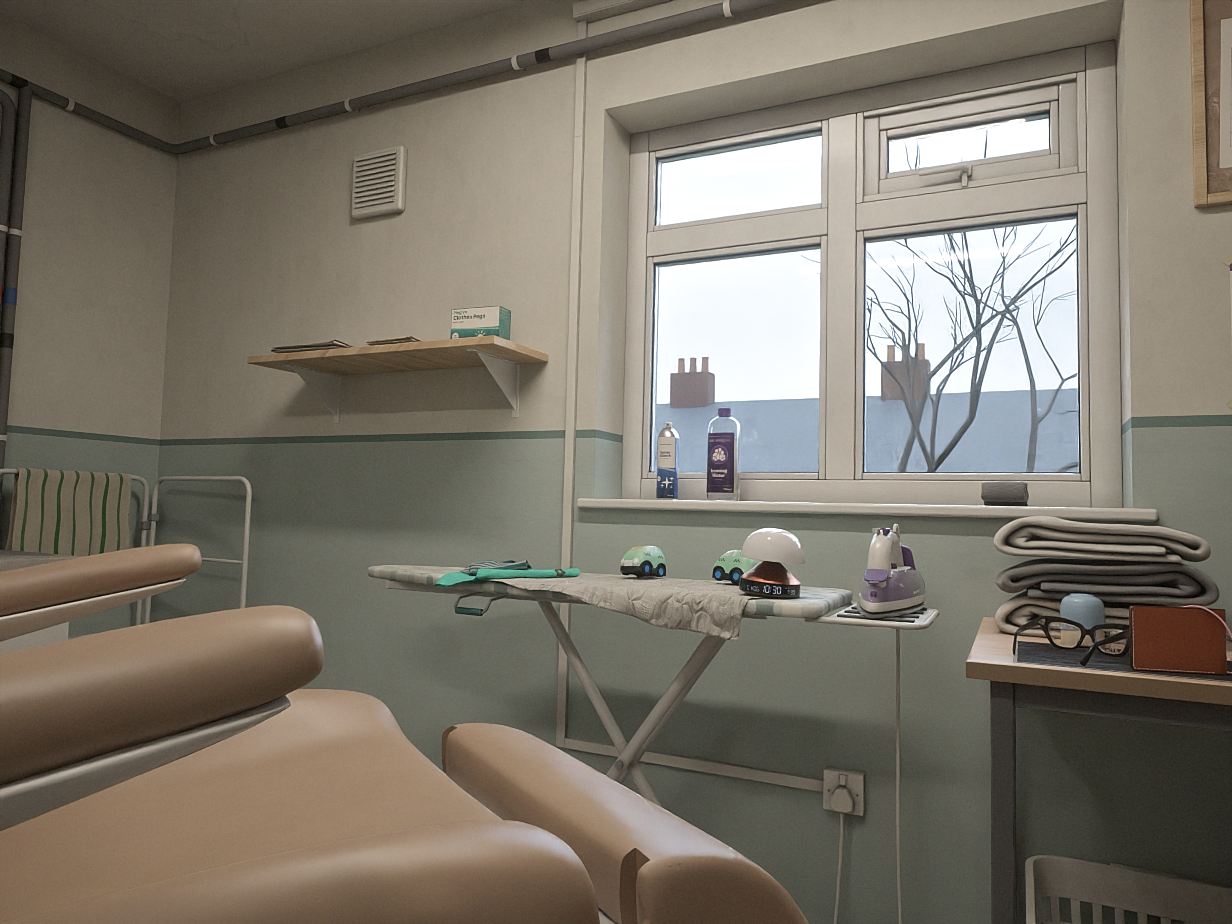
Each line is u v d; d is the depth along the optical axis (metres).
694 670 1.630
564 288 2.229
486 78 2.397
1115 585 1.379
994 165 1.939
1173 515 1.588
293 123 2.680
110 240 2.768
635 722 2.048
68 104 2.607
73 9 2.448
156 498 2.803
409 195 2.494
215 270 2.857
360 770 0.843
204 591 2.766
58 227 2.618
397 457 2.442
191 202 2.940
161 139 2.935
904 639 1.786
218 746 0.879
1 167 2.439
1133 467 1.623
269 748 0.893
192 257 2.916
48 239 2.591
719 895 0.692
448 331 2.392
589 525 2.144
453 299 2.392
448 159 2.438
